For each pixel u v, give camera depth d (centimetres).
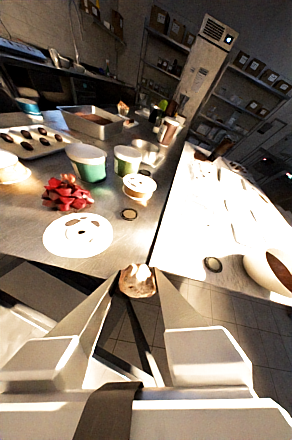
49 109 170.1
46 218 21.1
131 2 186.6
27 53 101.2
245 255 28.6
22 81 105.7
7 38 93.4
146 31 206.1
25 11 114.3
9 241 17.4
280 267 28.8
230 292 113.1
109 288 8.0
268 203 61.6
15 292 54.4
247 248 33.5
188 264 24.3
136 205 30.4
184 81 214.8
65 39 152.2
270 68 209.0
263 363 85.9
